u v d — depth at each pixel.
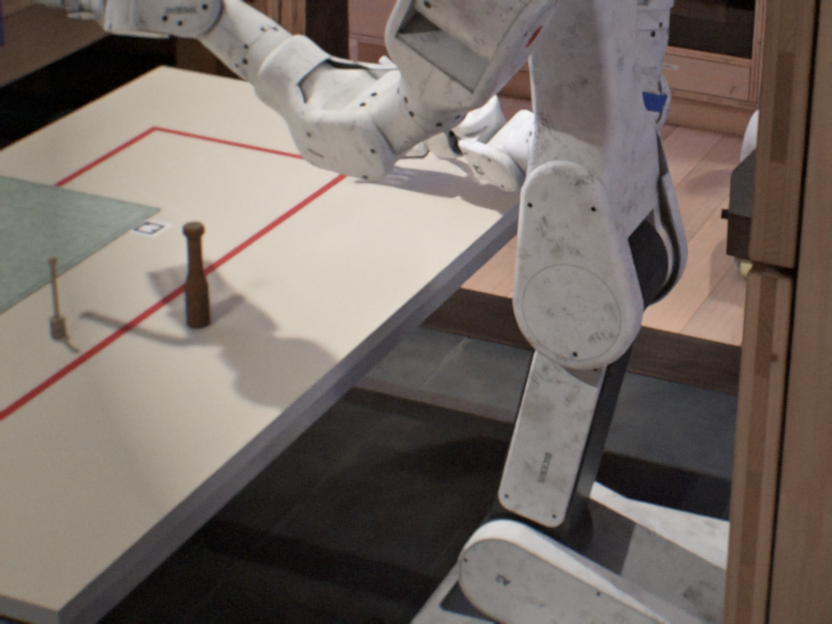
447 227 2.761
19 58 3.319
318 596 3.147
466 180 2.923
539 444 2.417
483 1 1.981
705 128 5.164
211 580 3.172
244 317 2.474
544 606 2.455
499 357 3.931
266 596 3.144
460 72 2.037
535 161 2.241
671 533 2.560
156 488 2.095
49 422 2.211
